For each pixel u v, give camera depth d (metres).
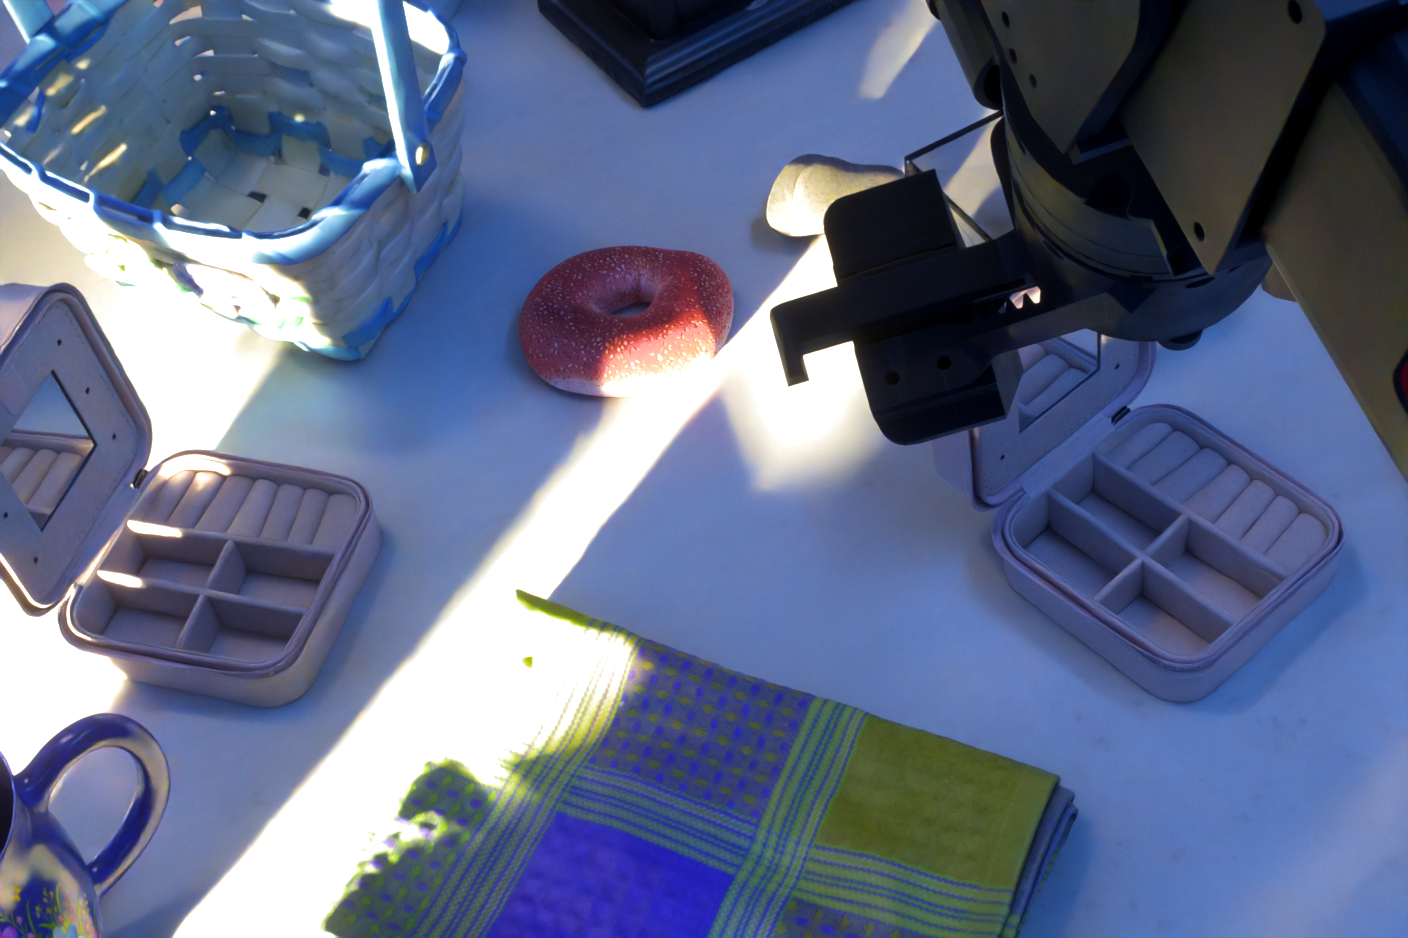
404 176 0.853
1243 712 0.758
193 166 0.992
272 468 0.852
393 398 0.906
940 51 1.022
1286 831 0.725
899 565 0.818
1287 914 0.705
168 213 0.985
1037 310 0.456
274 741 0.794
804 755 0.748
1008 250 0.451
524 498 0.861
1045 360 0.772
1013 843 0.705
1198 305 0.411
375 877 0.732
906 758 0.740
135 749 0.702
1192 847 0.724
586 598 0.823
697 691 0.767
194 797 0.781
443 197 0.923
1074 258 0.391
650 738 0.762
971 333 0.458
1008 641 0.789
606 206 0.974
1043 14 0.306
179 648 0.798
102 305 0.964
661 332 0.880
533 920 0.718
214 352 0.936
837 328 0.457
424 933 0.717
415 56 0.915
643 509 0.850
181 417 0.912
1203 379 0.865
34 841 0.663
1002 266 0.452
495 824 0.746
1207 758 0.747
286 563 0.835
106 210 0.841
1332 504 0.816
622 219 0.967
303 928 0.731
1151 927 0.706
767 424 0.874
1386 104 0.249
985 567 0.813
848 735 0.753
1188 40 0.279
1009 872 0.698
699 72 1.019
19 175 0.859
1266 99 0.265
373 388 0.911
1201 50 0.277
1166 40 0.286
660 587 0.823
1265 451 0.836
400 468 0.879
